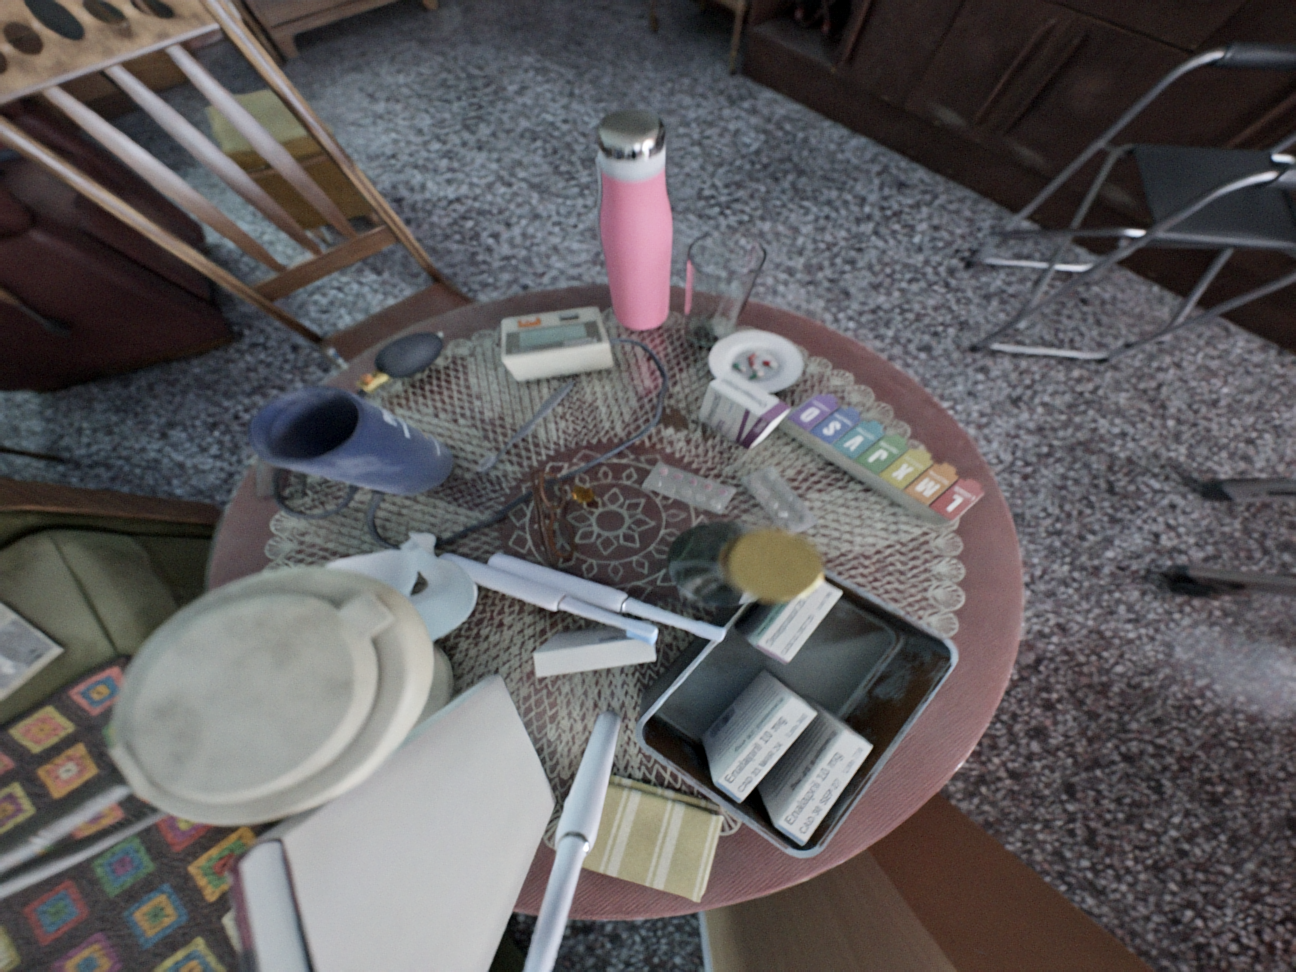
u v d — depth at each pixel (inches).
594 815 8.30
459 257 59.22
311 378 52.65
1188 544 43.63
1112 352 49.12
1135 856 34.87
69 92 66.19
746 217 60.92
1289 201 35.70
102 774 23.53
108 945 20.98
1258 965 32.45
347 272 58.63
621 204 12.40
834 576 12.49
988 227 59.40
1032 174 55.77
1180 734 37.81
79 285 40.65
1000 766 37.21
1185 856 34.82
